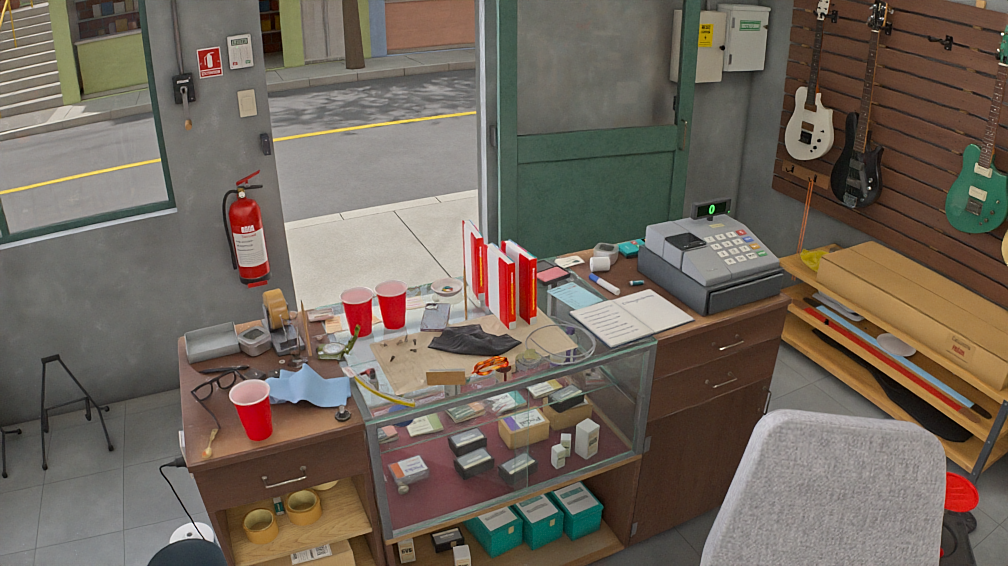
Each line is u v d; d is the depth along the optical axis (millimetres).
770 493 1397
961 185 2682
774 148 3943
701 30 3551
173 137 2722
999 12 2384
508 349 1829
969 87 2629
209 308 3115
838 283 3100
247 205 2857
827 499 1365
